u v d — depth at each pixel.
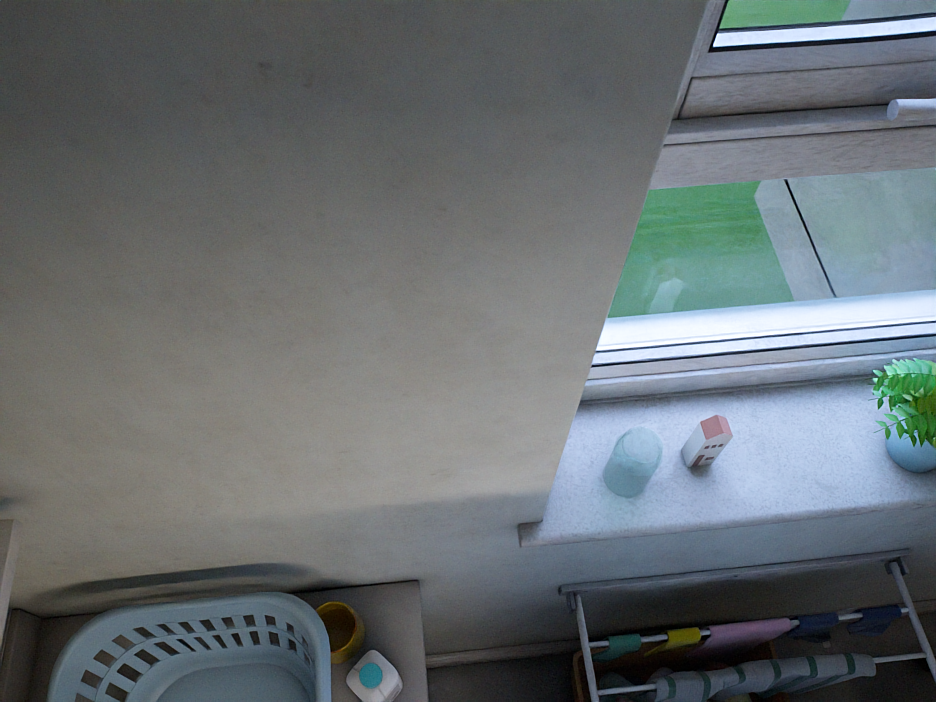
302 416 0.680
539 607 1.540
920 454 1.015
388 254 0.489
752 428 1.100
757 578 1.502
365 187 0.434
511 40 0.359
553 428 0.760
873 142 0.700
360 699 1.144
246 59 0.354
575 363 0.644
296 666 1.158
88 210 0.429
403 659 1.172
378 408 0.682
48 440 0.672
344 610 1.185
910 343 1.098
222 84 0.364
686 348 1.088
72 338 0.537
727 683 1.312
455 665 2.022
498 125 0.404
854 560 1.400
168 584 1.113
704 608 1.736
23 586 1.052
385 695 1.050
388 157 0.416
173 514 0.863
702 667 2.013
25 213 0.426
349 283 0.512
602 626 1.811
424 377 0.639
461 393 0.672
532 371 0.649
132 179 0.412
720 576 1.395
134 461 0.728
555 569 1.275
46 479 0.744
